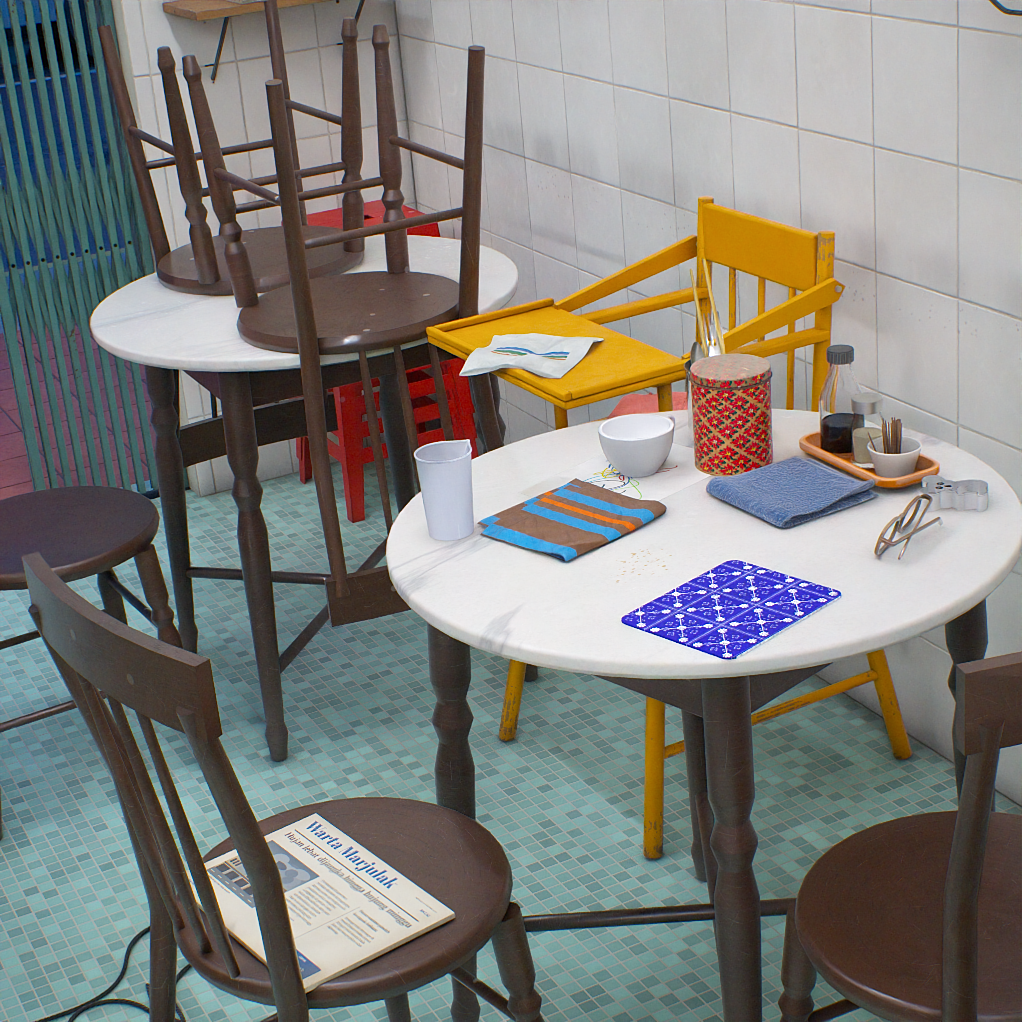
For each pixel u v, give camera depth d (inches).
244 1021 105.50
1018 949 76.99
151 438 196.53
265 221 174.37
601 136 145.33
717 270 135.15
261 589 127.34
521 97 155.66
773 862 115.42
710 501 91.97
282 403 154.43
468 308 122.02
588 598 83.13
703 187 134.02
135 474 180.60
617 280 122.90
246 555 126.50
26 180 166.75
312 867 86.52
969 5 104.50
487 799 125.08
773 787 123.35
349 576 121.65
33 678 147.38
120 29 164.66
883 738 127.85
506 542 89.32
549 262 158.62
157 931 86.26
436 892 84.42
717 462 94.53
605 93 143.13
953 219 110.37
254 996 79.37
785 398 131.35
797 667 77.20
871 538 86.36
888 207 115.60
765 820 119.82
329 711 138.25
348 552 164.74
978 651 92.06
